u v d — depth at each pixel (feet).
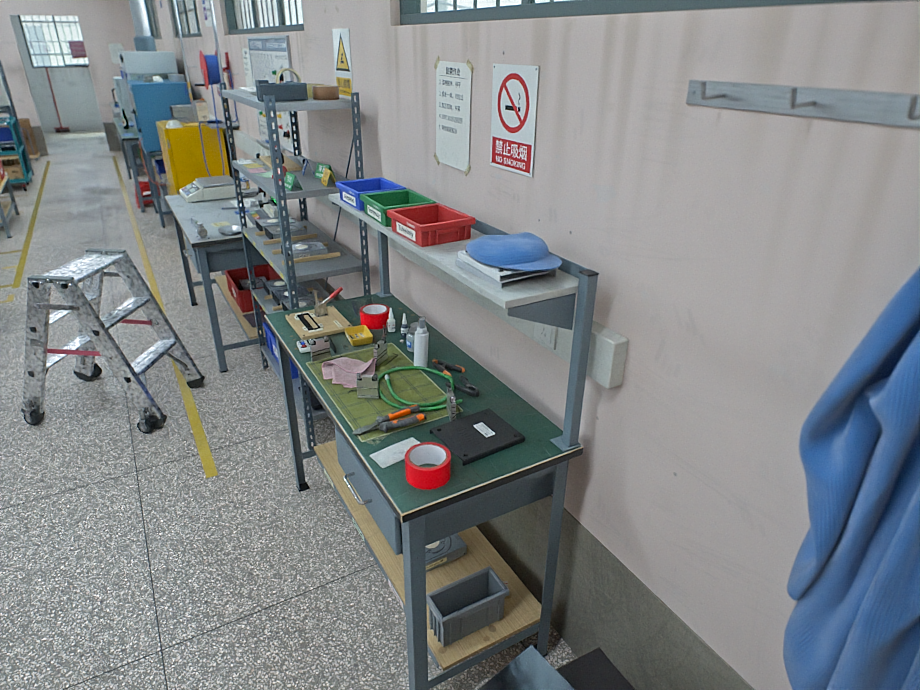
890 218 2.748
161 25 24.264
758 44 3.109
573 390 4.627
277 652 6.086
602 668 3.908
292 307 8.070
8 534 7.514
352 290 9.920
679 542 4.433
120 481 8.447
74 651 6.071
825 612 3.261
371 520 6.958
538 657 3.831
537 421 5.203
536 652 3.859
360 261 8.597
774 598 3.785
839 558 3.058
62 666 5.922
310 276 8.136
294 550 7.320
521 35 4.755
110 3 31.634
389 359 6.201
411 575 4.567
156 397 10.460
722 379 3.775
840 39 2.767
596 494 5.209
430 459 4.652
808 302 3.177
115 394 10.539
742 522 3.880
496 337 6.130
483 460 4.710
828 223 2.998
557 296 4.264
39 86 40.532
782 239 3.228
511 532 6.748
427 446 4.597
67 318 13.436
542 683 3.688
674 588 4.589
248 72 12.944
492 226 5.342
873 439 2.876
